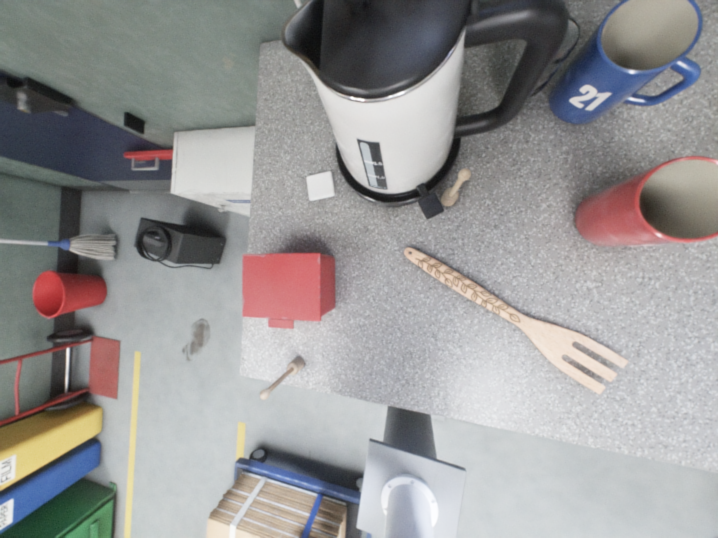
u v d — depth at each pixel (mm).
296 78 426
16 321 1562
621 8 247
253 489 1201
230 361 1512
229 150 750
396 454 577
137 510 1682
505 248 348
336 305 406
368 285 394
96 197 1789
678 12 238
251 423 1475
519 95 234
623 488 1047
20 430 1482
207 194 783
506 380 347
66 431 1570
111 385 1736
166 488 1624
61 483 1563
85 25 433
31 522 1498
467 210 360
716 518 976
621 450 315
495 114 278
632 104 296
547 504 1113
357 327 398
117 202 1740
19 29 450
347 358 401
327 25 181
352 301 400
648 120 310
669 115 306
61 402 1651
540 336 330
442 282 367
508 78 348
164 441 1630
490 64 354
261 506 1118
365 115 199
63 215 1739
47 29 446
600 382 321
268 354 436
